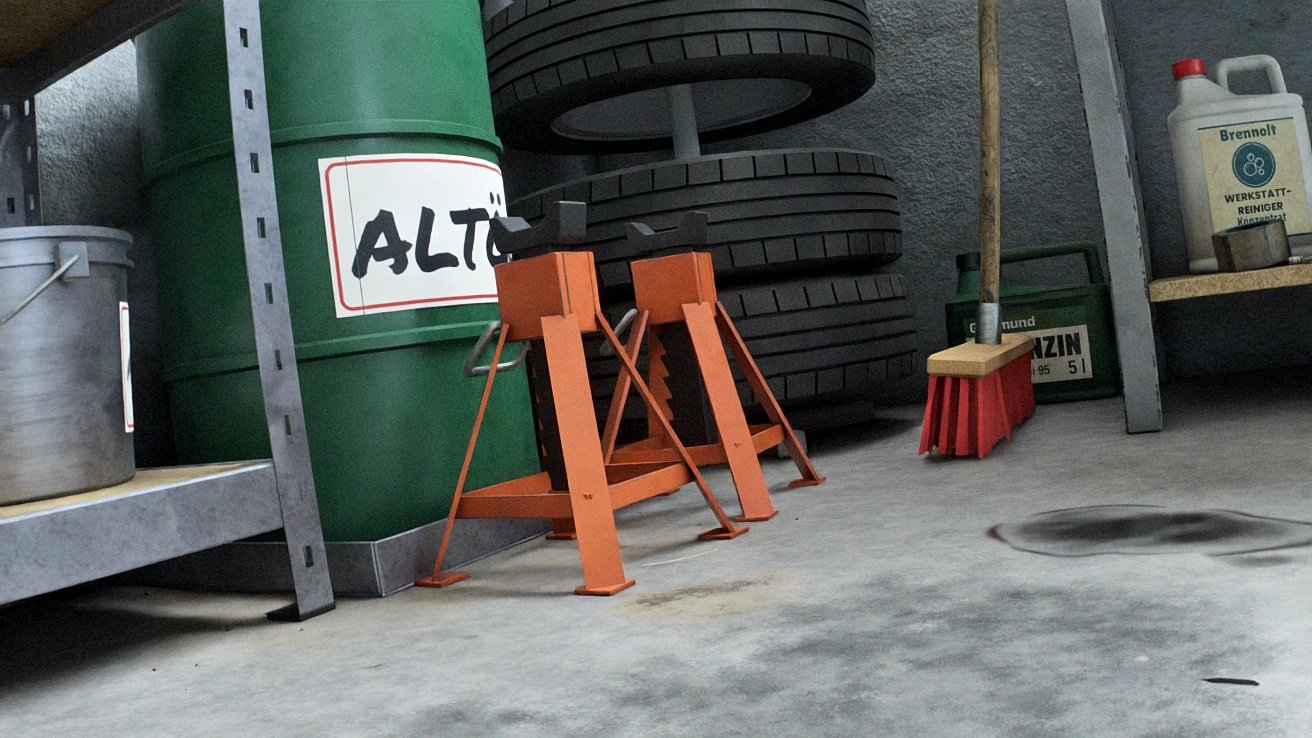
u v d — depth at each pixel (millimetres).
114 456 722
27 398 657
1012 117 1646
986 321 1247
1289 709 350
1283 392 1199
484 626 680
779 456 1319
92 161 1048
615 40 1257
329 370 888
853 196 1319
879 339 1347
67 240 680
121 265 740
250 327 886
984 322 1248
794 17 1281
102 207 1056
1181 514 691
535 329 833
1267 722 345
